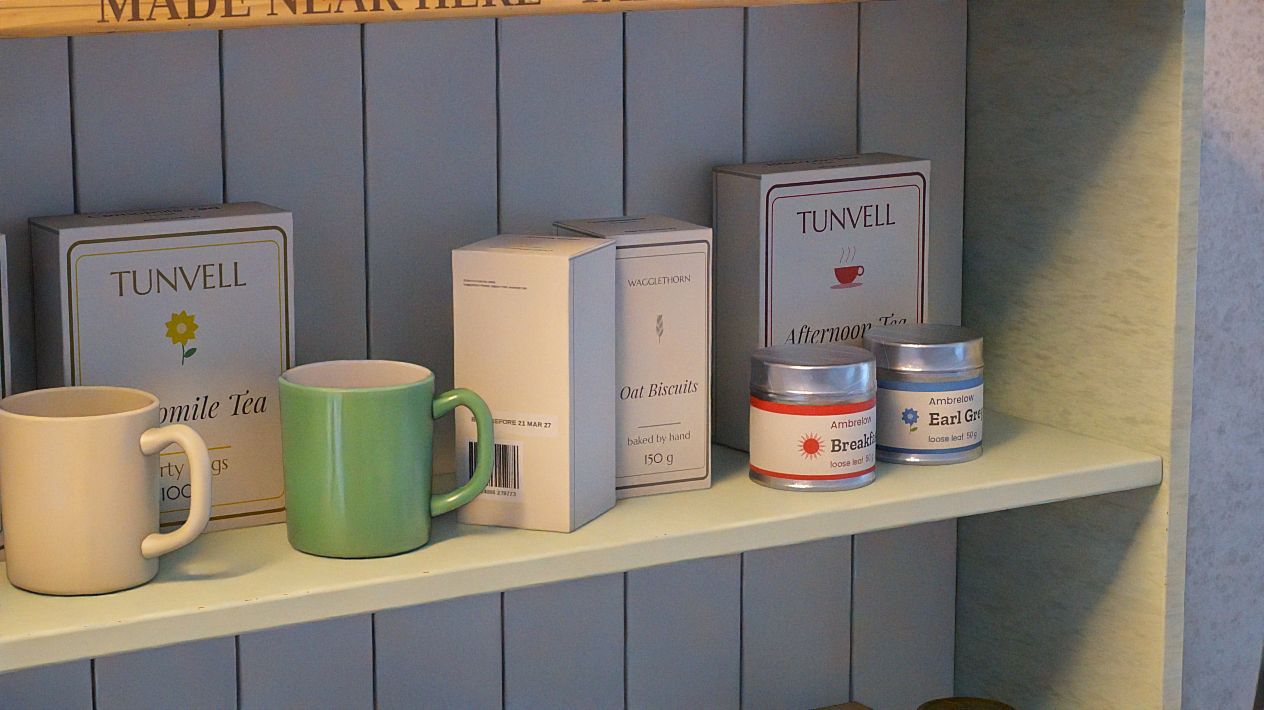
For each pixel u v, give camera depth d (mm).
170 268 1507
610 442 1586
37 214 1527
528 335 1527
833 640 1860
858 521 1608
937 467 1695
